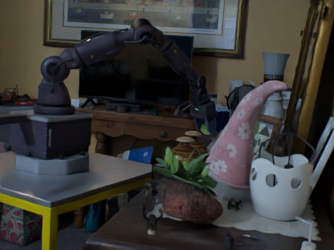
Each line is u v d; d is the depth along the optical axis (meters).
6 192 1.237
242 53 3.041
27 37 3.377
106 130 2.852
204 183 0.994
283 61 2.297
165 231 0.906
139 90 2.922
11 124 1.454
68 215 3.223
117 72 2.936
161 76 2.882
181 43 2.831
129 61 2.912
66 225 3.034
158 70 2.881
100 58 1.464
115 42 1.449
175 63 1.570
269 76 2.314
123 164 1.609
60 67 1.429
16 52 3.411
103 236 0.860
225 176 1.110
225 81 3.088
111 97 2.965
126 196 2.883
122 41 1.464
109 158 1.688
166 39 1.517
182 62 1.576
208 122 1.686
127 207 1.035
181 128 2.742
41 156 1.401
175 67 1.588
